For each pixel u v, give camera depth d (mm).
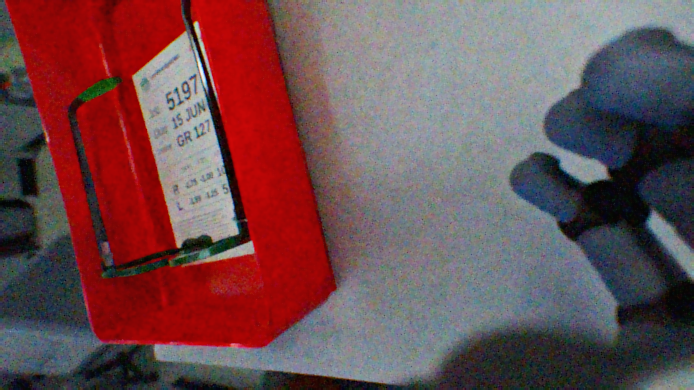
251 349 210
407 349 151
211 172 199
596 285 111
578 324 115
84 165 206
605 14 103
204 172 202
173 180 220
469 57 123
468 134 126
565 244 114
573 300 115
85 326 888
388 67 140
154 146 227
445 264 137
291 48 166
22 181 2693
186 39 196
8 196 2601
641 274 59
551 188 70
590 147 61
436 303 141
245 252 191
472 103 124
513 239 122
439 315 141
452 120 129
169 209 227
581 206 66
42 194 2724
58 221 2632
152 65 216
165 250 224
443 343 142
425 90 133
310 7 158
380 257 153
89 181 206
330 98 157
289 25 165
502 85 119
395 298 151
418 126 136
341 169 159
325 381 471
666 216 54
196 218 212
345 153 157
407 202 143
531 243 119
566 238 114
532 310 122
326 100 159
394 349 155
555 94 111
